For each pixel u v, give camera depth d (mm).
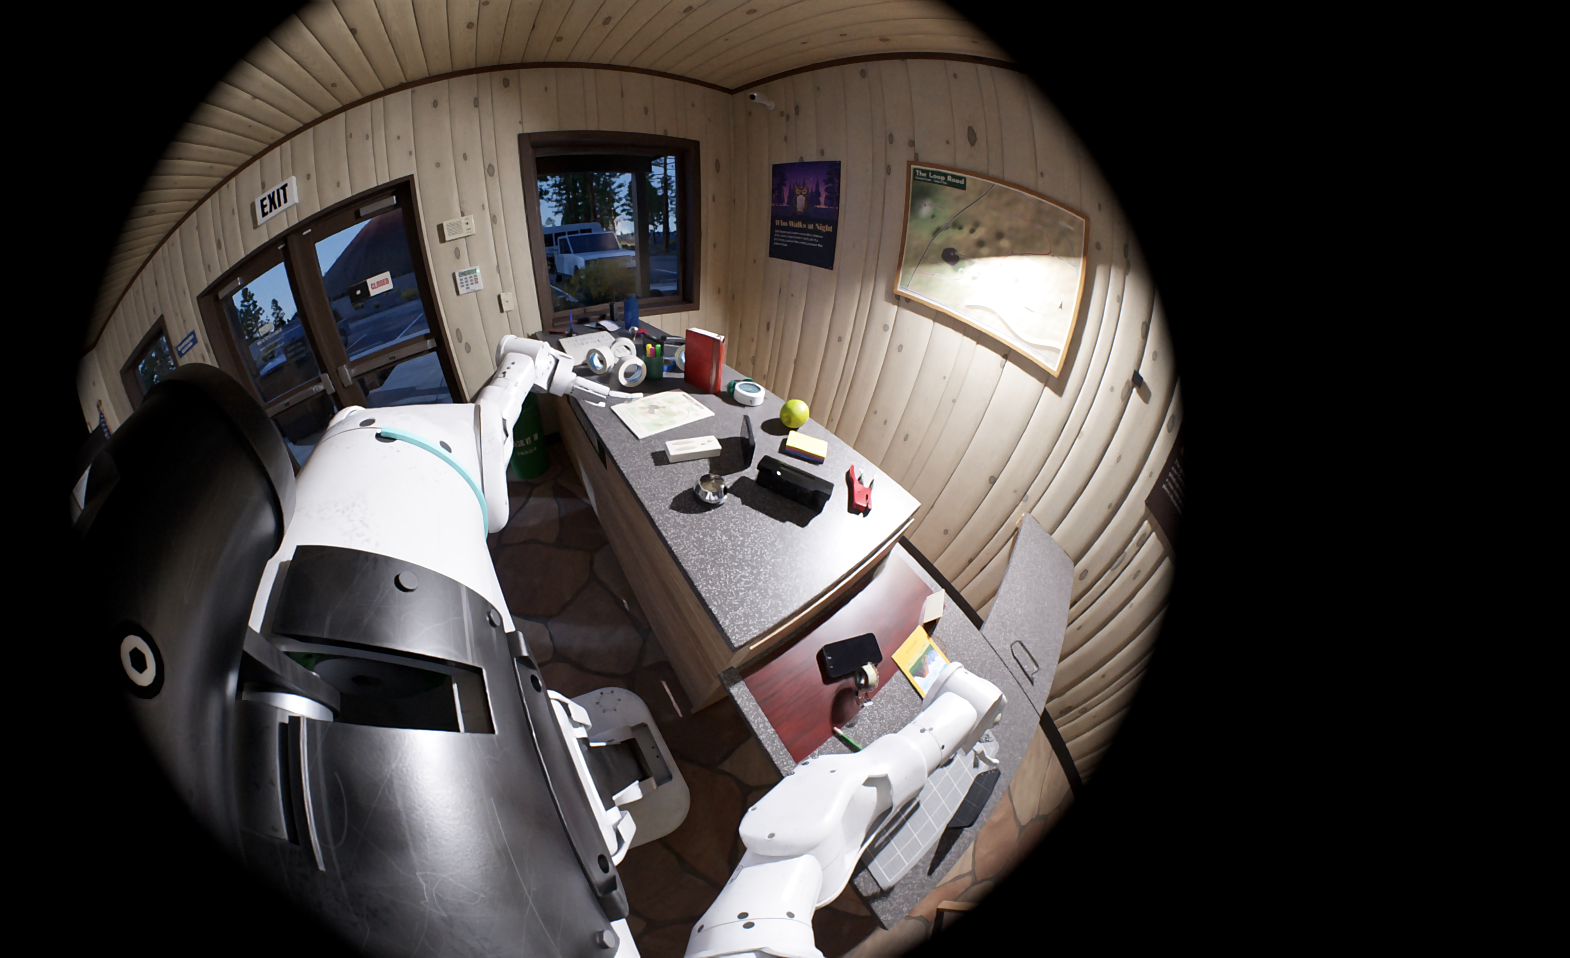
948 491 1154
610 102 1189
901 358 1254
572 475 2241
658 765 762
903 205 861
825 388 1830
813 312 1707
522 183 1382
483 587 104
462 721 59
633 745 610
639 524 957
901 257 1011
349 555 60
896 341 1249
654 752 799
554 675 1208
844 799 134
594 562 1678
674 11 467
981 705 147
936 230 771
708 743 948
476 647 72
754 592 543
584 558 1700
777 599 525
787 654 573
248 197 531
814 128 1006
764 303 2074
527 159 1286
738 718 1013
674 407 1061
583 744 346
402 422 120
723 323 2507
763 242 1831
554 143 1314
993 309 679
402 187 1157
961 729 144
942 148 490
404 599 63
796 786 180
